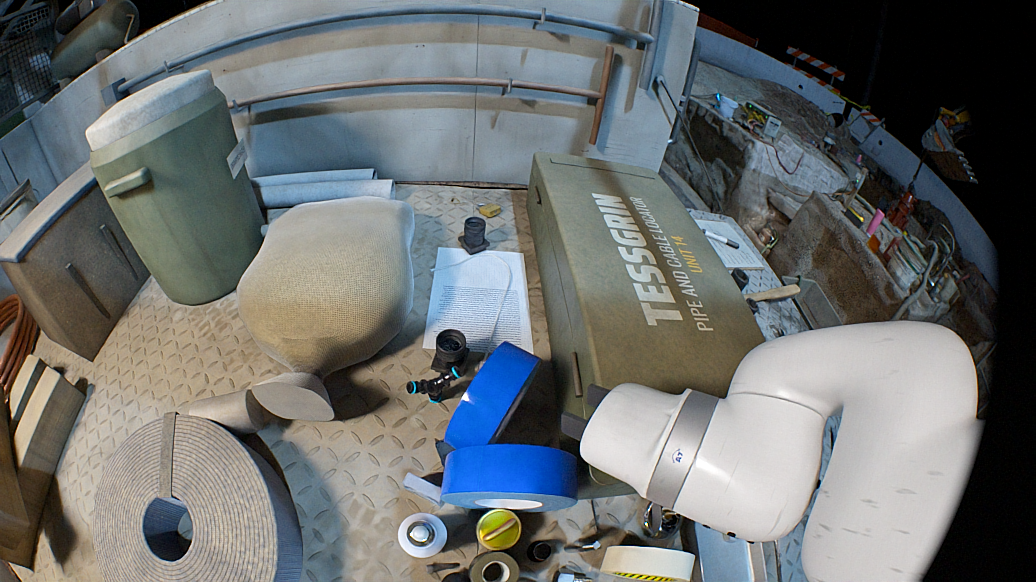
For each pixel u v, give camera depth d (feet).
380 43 2.064
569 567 1.003
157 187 1.337
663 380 1.052
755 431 0.372
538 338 1.805
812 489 0.250
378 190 2.596
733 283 1.391
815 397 0.300
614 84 2.126
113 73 1.854
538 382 1.622
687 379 1.043
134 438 1.078
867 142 7.211
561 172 2.115
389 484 1.293
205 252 1.758
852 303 3.244
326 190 2.616
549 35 1.925
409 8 1.748
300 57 2.117
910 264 1.648
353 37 2.020
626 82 2.090
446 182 2.954
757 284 2.072
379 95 2.391
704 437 0.437
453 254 2.278
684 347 1.143
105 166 1.112
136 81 1.885
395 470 1.338
